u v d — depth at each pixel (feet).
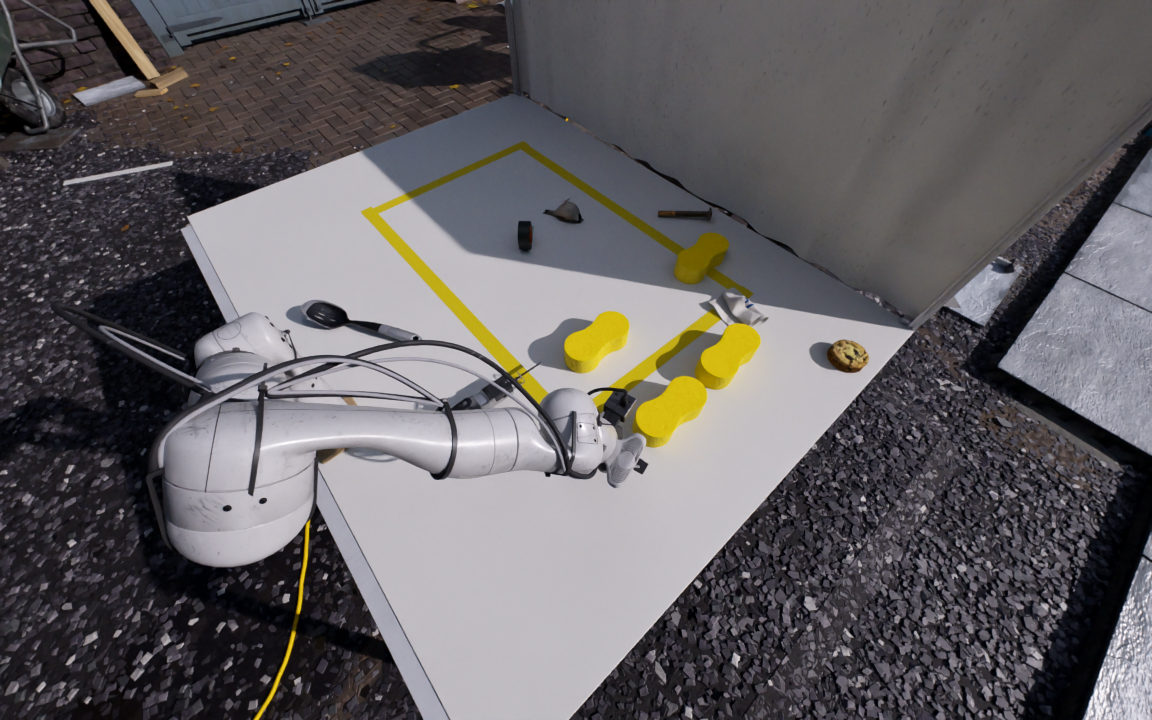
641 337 3.373
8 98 9.140
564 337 3.376
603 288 3.682
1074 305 6.622
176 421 0.921
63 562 4.650
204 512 0.906
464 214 4.279
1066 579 4.623
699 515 2.586
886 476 5.165
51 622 4.328
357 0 14.488
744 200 4.093
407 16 14.242
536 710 2.063
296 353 2.214
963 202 2.827
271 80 11.493
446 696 2.095
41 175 8.929
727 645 4.181
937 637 4.326
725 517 2.579
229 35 13.344
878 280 3.533
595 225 4.172
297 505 1.038
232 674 4.070
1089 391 5.735
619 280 3.737
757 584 4.501
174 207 8.268
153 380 5.985
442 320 3.481
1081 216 8.191
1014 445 5.498
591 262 3.870
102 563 4.642
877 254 3.382
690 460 2.787
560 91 5.216
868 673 4.144
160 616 4.355
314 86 11.279
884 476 5.165
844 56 2.850
